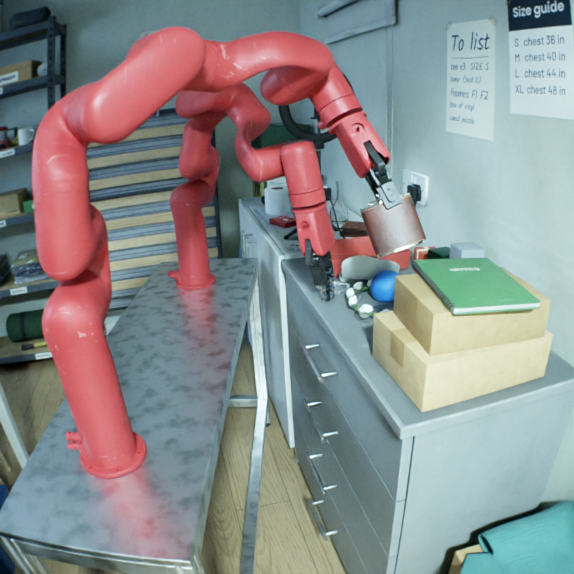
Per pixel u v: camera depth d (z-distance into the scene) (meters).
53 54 1.693
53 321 0.592
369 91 1.610
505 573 0.769
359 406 0.923
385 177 0.809
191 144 1.268
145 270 2.262
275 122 2.483
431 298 0.751
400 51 1.336
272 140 2.234
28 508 0.616
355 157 0.815
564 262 0.864
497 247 1.075
